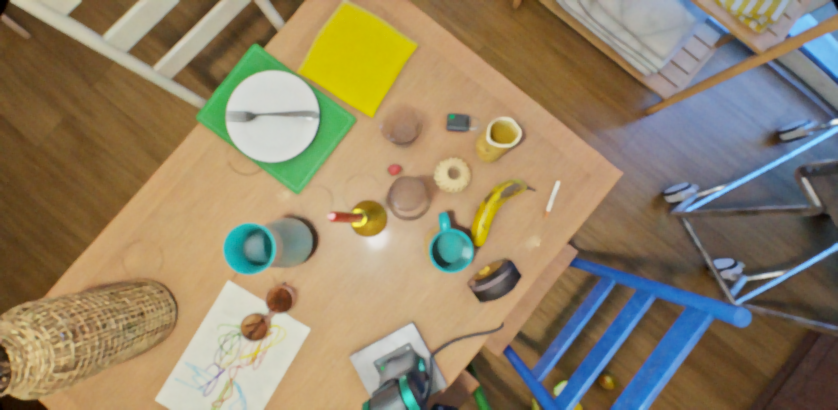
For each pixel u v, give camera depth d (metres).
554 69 1.456
